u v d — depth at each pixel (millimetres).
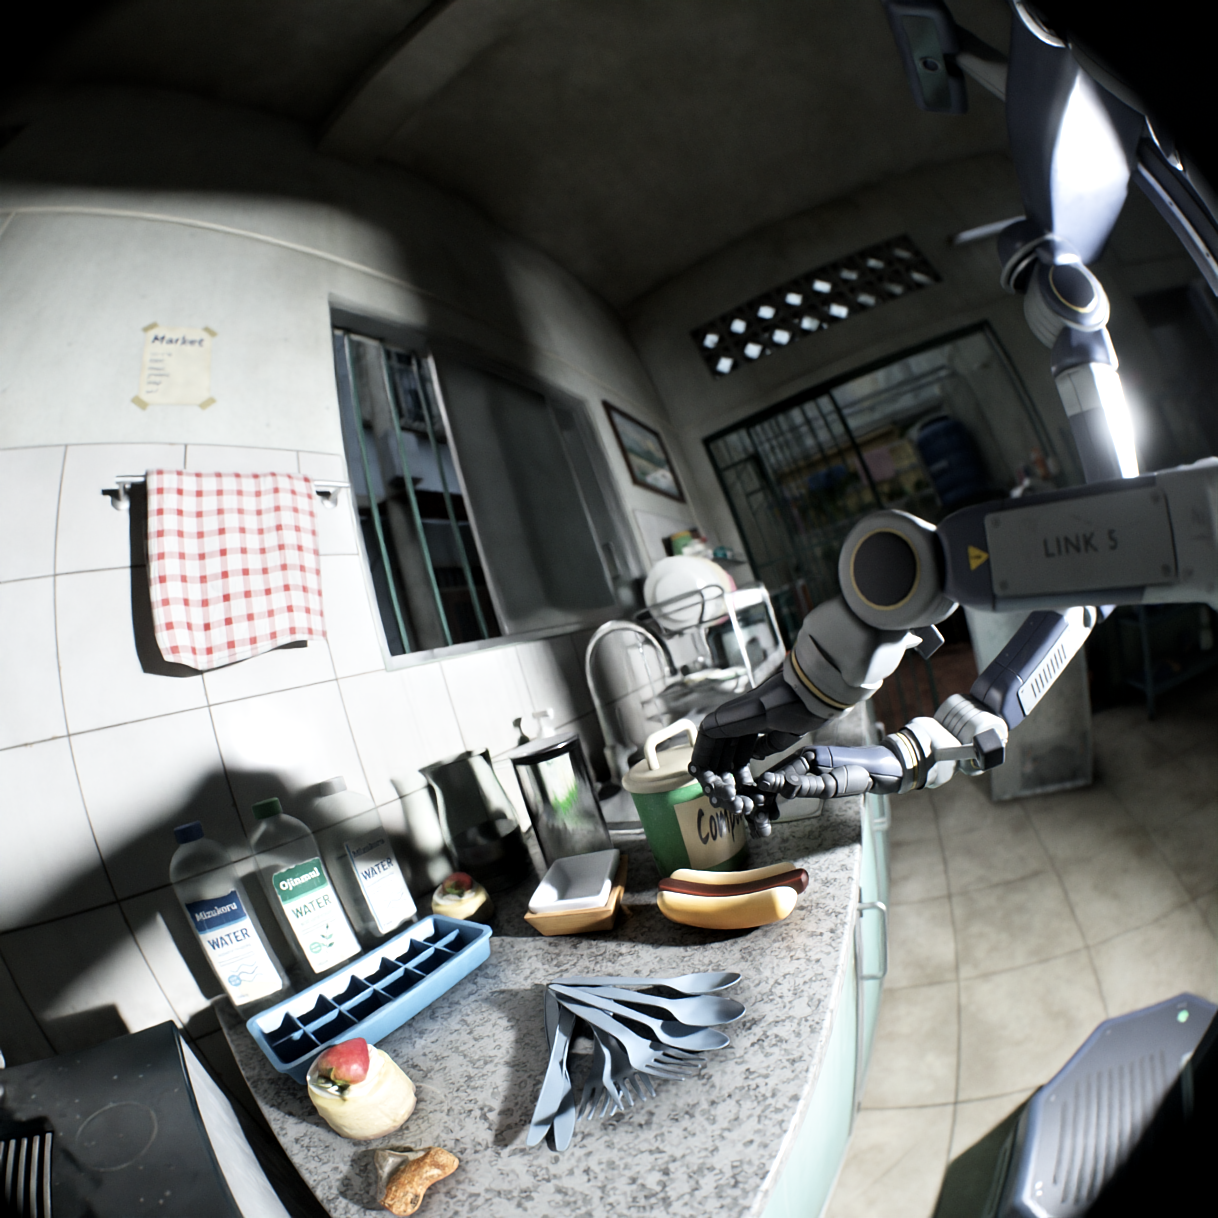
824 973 239
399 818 633
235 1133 135
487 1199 116
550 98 952
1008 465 2702
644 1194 109
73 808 285
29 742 258
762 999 241
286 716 545
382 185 1010
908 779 325
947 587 172
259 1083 204
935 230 1257
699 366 2346
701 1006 253
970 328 1378
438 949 403
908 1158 274
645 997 272
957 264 1261
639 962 341
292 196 700
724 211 1737
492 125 1048
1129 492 77
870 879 622
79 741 314
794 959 269
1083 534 102
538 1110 184
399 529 3337
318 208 769
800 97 867
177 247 457
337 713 608
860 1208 219
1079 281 148
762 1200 86
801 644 261
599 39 657
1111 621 1129
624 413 1852
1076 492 103
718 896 357
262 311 624
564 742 565
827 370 1916
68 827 272
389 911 474
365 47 503
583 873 509
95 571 366
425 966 389
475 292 1248
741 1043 207
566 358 1618
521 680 926
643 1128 159
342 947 402
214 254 530
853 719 786
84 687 333
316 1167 126
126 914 292
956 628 3836
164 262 439
